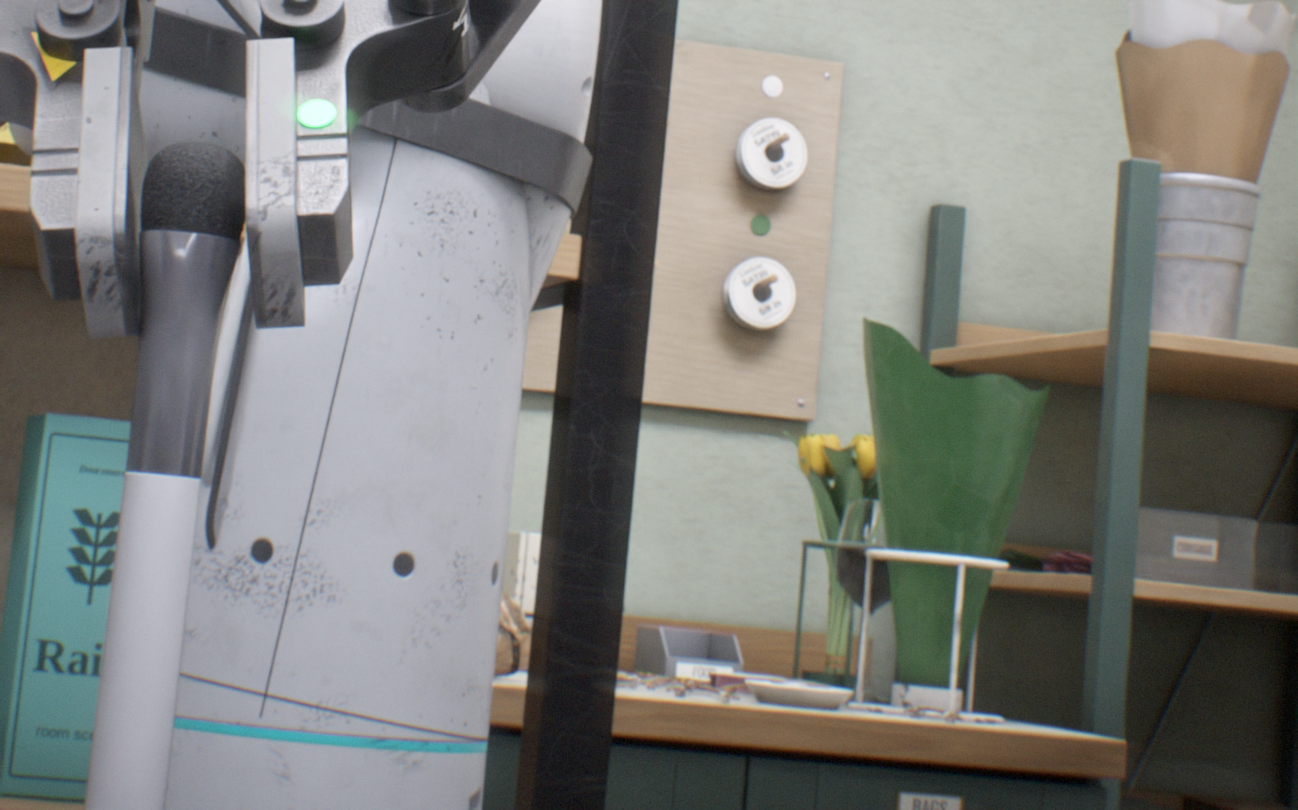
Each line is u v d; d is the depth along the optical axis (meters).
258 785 1.078
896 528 3.417
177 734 1.094
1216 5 3.751
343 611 1.088
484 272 1.125
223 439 1.101
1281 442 4.172
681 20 4.052
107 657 0.443
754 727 3.175
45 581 1.759
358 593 1.090
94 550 1.769
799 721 3.187
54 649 1.756
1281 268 4.207
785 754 3.938
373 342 1.103
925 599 3.393
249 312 1.107
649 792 3.172
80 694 1.756
